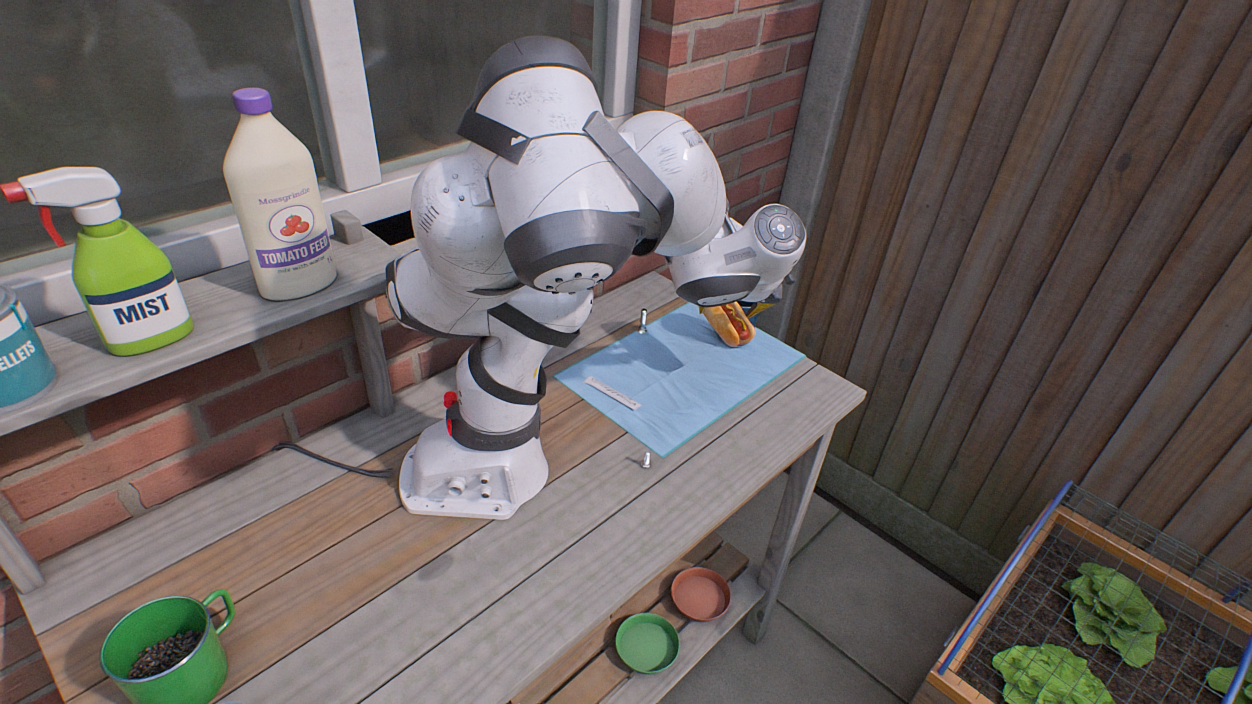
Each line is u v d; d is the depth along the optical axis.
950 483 1.960
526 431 1.025
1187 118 1.302
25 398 0.719
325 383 1.158
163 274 0.770
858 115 1.716
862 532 2.183
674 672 1.554
